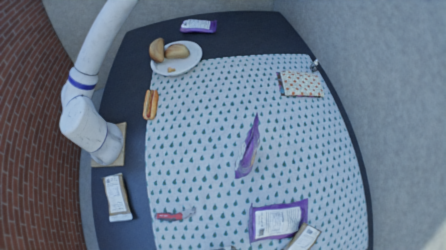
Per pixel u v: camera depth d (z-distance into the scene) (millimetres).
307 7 903
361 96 666
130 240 509
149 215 570
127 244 497
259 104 785
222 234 541
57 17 789
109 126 639
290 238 516
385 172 496
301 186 613
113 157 638
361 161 636
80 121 435
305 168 646
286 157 671
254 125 502
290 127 731
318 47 958
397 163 416
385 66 442
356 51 617
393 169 440
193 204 596
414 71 268
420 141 274
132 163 668
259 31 1063
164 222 559
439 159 147
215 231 547
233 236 536
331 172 628
